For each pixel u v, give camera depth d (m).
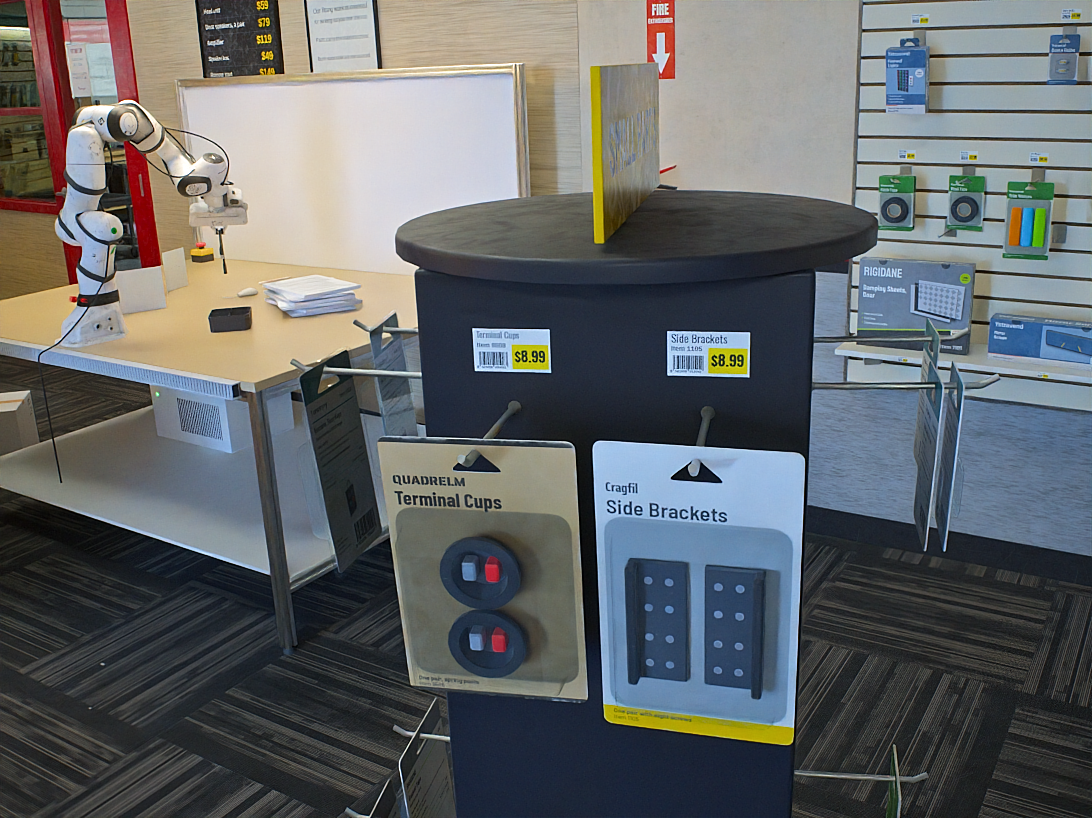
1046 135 2.902
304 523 3.313
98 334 3.238
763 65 3.287
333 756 2.549
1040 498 3.205
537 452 0.596
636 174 0.754
